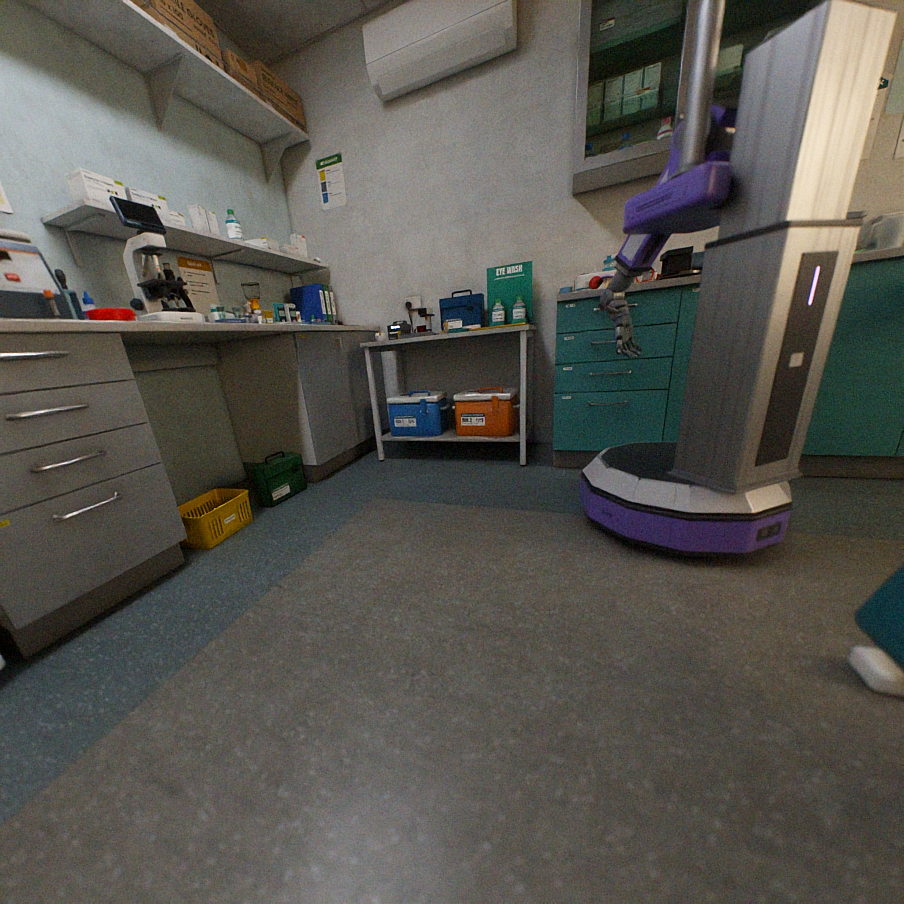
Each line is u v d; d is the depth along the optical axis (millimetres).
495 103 2015
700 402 1058
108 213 1402
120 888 544
